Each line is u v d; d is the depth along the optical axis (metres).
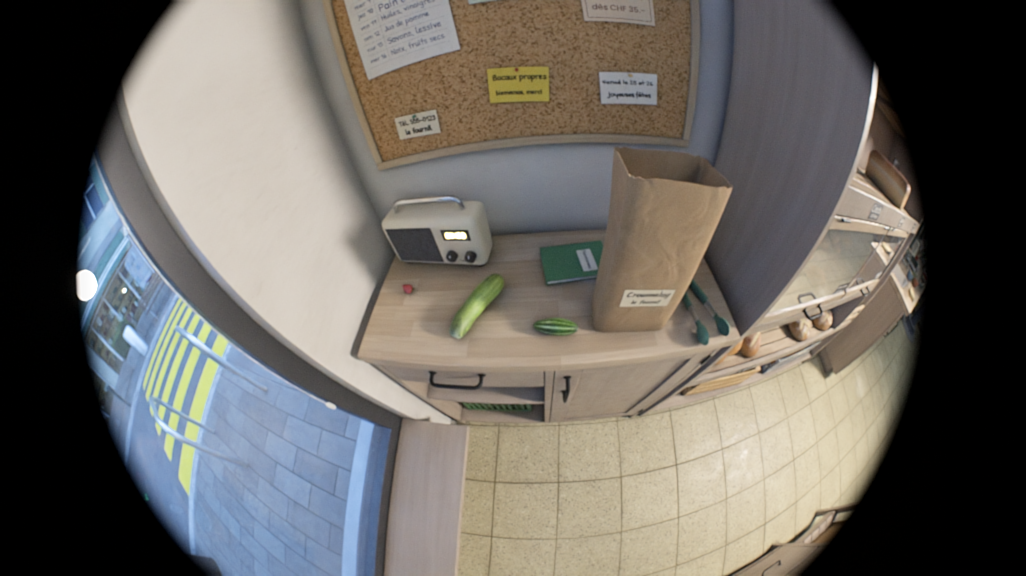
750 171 0.356
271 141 0.312
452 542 0.498
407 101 0.460
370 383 0.608
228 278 0.247
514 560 0.659
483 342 0.513
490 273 0.635
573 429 1.092
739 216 0.425
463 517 0.840
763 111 0.259
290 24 0.243
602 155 0.548
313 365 0.469
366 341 0.547
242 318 0.304
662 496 0.743
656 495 0.757
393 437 0.741
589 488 0.871
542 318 0.531
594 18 0.307
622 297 0.391
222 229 0.234
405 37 0.349
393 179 0.624
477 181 0.626
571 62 0.387
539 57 0.387
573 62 0.387
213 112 0.167
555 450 1.035
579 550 0.653
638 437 0.988
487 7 0.311
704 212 0.251
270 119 0.296
